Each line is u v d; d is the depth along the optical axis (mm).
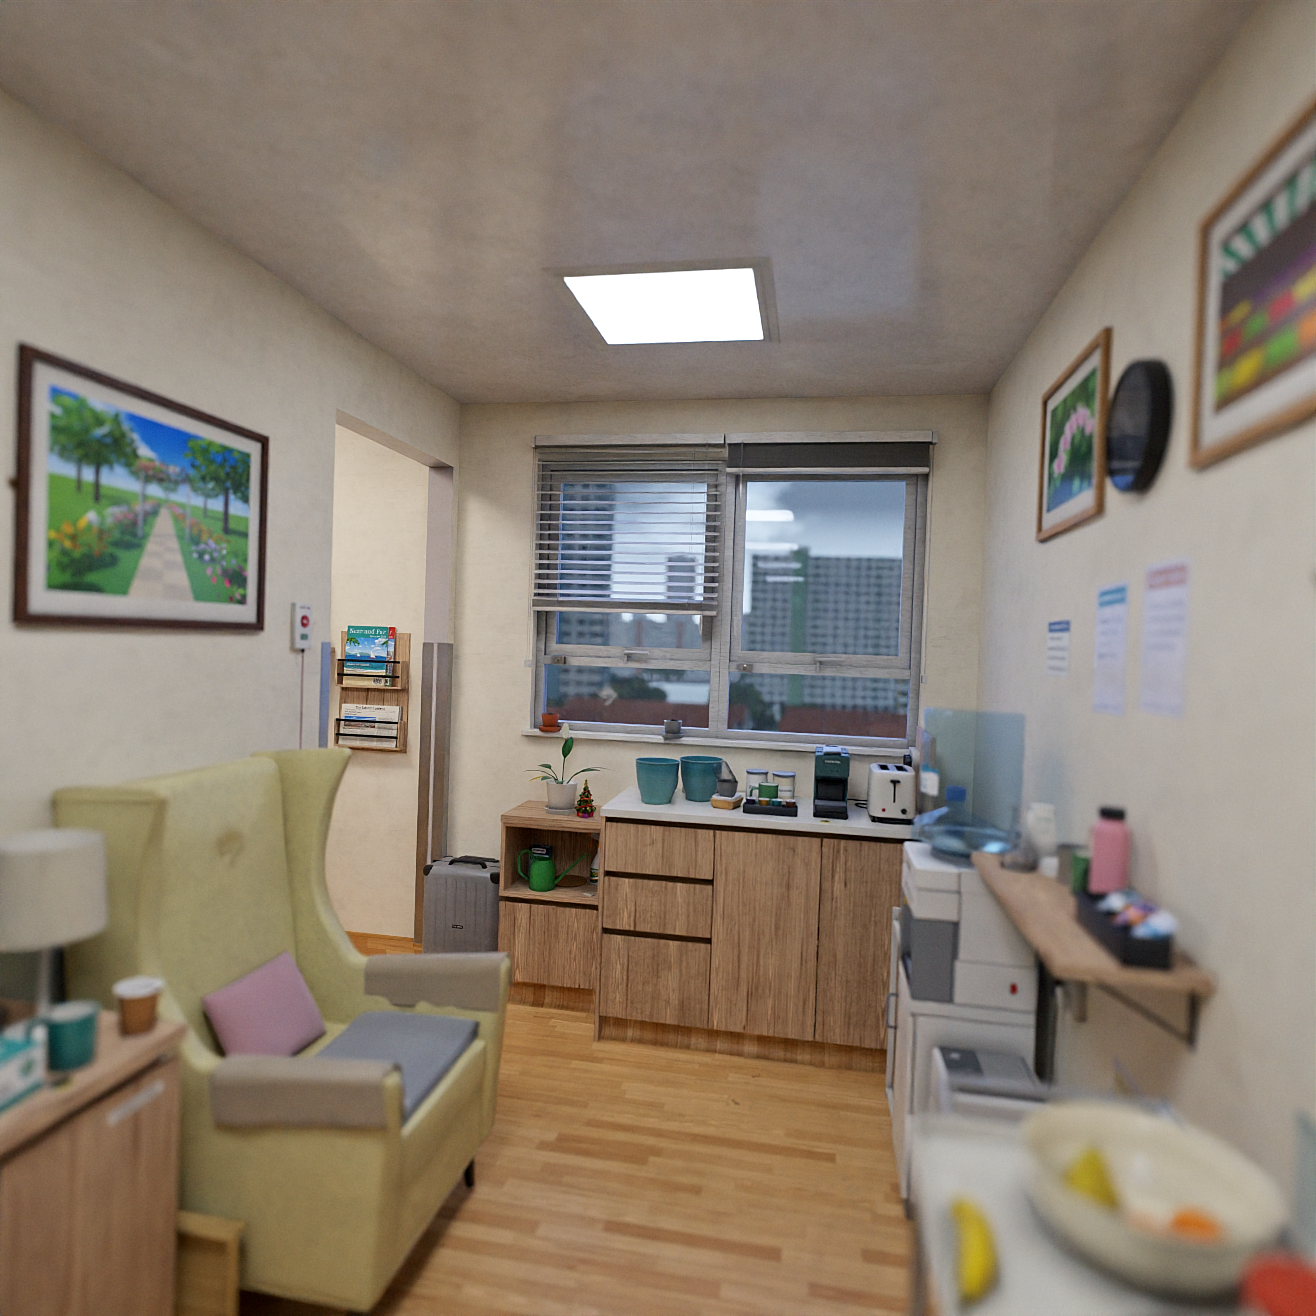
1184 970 1419
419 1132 1916
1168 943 1403
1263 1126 1226
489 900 3609
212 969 2078
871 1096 2923
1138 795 1738
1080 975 1424
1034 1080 2068
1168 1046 1551
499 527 3872
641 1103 2828
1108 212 2024
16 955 1799
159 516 2132
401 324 2920
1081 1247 935
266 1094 1759
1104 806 1722
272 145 1866
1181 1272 871
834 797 3310
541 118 1735
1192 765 1498
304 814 2467
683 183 1962
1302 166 1202
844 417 3580
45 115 1784
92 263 1921
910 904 2351
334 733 3969
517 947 3523
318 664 2857
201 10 1464
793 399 3619
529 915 3512
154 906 1854
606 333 2925
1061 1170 1083
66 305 1860
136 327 2050
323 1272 1756
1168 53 1487
